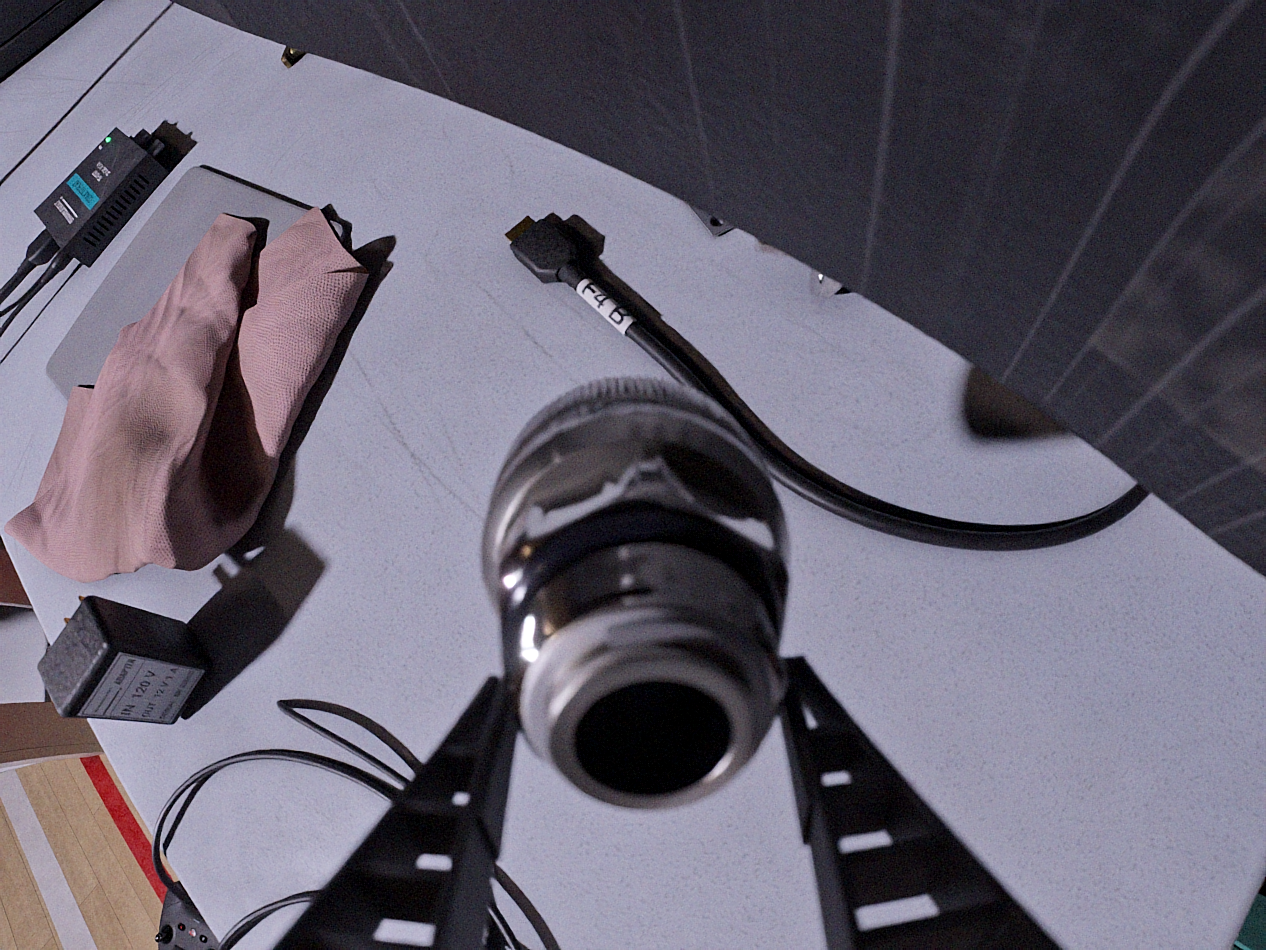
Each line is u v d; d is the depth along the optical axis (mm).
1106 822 176
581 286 269
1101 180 69
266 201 343
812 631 220
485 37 138
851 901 61
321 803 230
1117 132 62
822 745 88
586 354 269
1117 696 189
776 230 137
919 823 72
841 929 60
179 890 239
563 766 73
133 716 224
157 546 236
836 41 81
